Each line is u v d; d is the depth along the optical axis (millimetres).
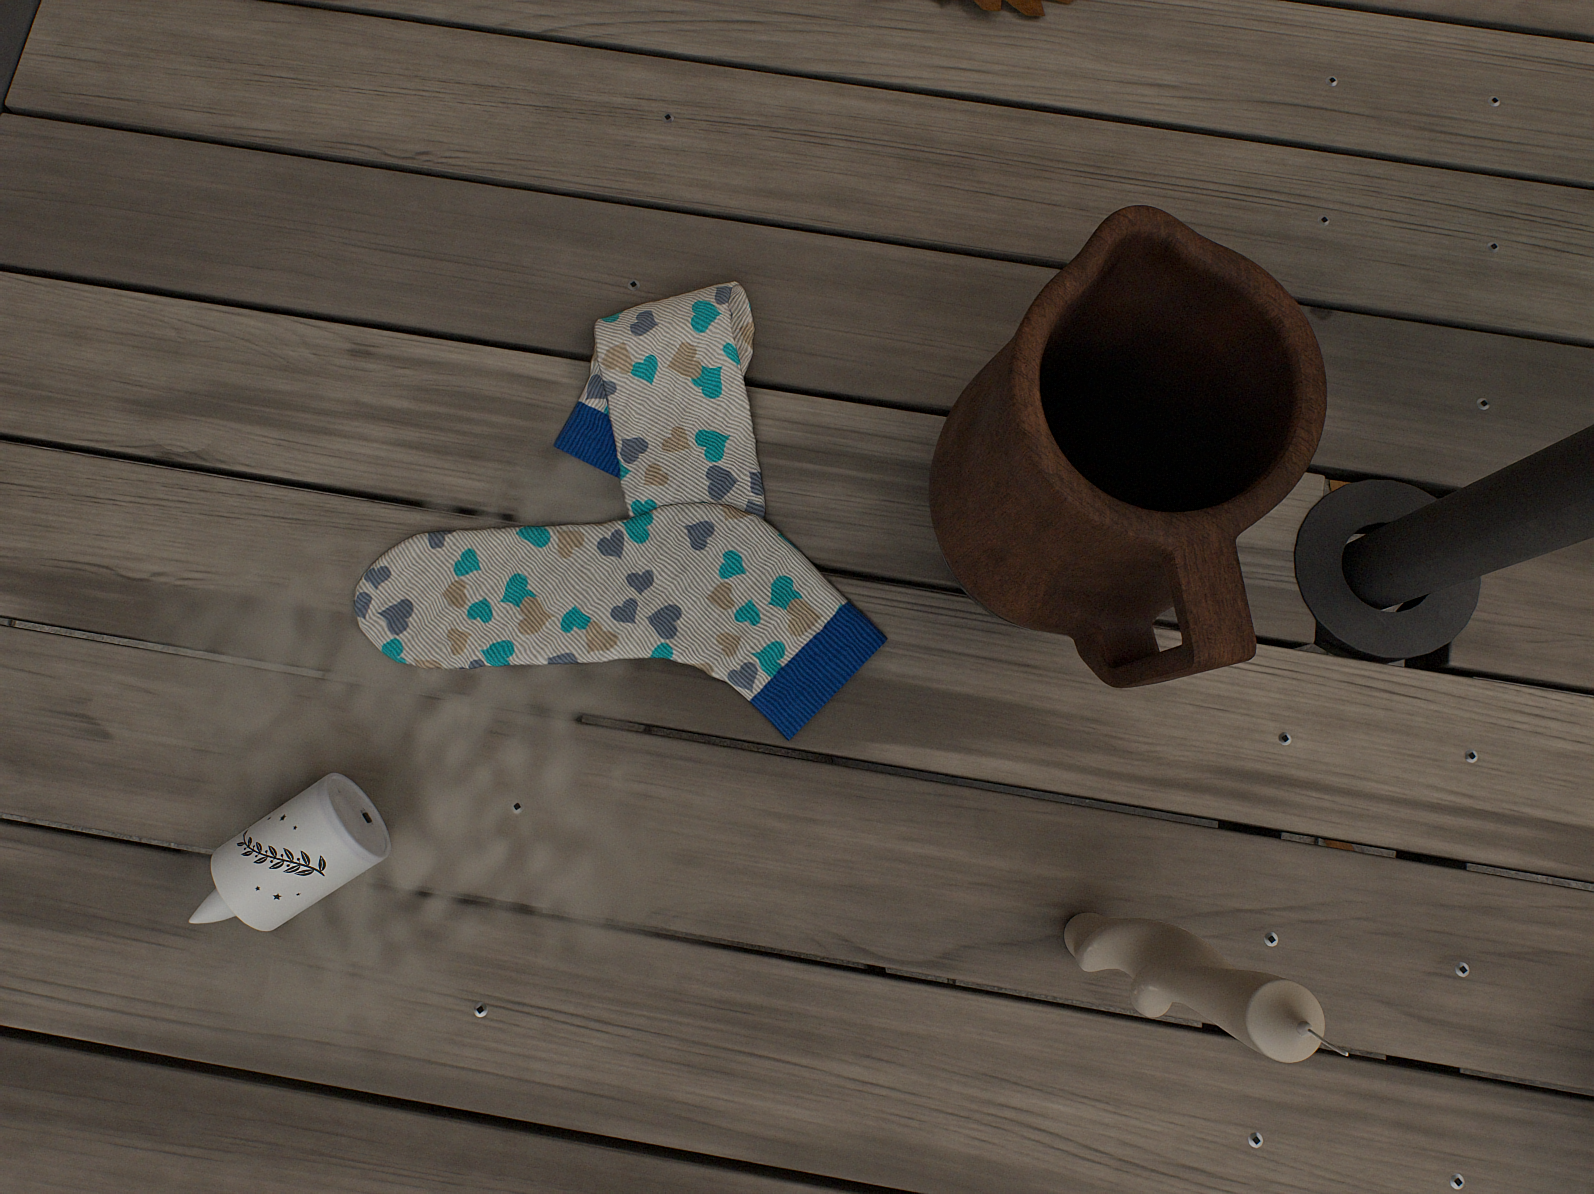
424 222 548
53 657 502
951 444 423
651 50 571
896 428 524
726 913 476
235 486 519
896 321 536
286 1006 470
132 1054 473
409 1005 469
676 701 497
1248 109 560
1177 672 349
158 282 542
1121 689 497
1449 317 535
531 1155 456
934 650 501
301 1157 456
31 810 487
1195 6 573
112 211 551
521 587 503
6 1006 470
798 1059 464
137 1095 462
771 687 494
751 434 520
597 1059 464
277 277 542
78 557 512
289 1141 458
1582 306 535
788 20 572
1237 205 548
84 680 500
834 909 477
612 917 477
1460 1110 458
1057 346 412
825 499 516
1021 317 536
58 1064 465
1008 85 563
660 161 555
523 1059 465
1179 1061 463
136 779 490
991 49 568
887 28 571
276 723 495
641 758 491
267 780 490
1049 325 344
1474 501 415
